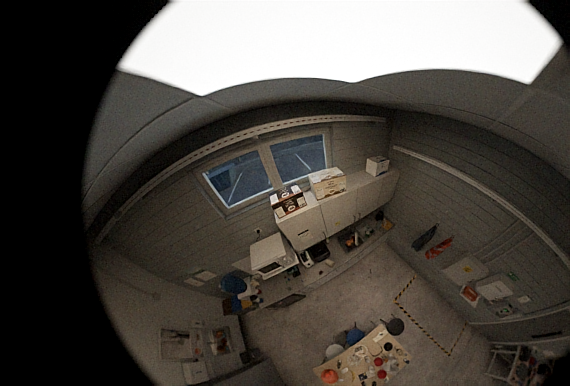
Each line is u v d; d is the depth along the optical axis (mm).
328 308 1703
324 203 1084
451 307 1393
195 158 352
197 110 152
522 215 387
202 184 537
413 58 122
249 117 530
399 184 1821
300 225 1049
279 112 642
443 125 881
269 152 824
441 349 787
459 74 116
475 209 895
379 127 1309
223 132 463
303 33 66
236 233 909
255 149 732
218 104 209
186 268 522
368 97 665
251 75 142
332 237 2075
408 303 1691
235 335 758
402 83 300
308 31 64
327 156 1221
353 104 935
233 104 292
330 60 165
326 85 387
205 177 541
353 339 1046
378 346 816
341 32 74
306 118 713
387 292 1930
